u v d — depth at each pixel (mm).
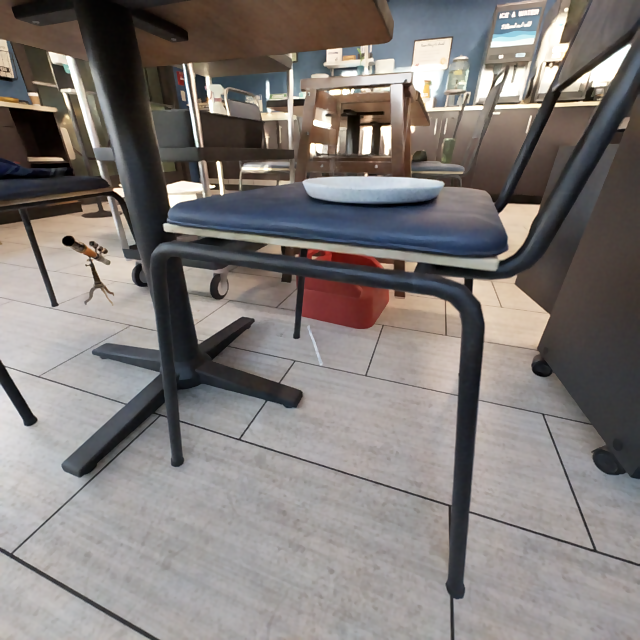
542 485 545
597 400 590
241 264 338
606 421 562
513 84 3314
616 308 568
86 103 1029
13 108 2469
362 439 632
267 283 1388
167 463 583
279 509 508
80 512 503
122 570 433
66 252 1815
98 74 484
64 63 2346
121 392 755
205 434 643
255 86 4533
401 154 1074
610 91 217
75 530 479
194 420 676
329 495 529
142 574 429
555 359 740
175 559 445
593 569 435
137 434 642
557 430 654
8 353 901
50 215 2817
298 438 634
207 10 518
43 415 688
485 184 3568
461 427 308
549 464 582
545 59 2986
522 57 3048
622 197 584
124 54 480
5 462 584
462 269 302
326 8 510
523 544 463
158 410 702
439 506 512
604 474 564
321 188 353
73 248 1030
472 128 3384
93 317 1099
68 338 974
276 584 419
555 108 3097
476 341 269
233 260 339
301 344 946
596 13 340
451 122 3422
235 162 4520
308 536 472
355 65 3971
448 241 277
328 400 732
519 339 973
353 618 389
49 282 1127
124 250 1249
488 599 406
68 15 495
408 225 292
